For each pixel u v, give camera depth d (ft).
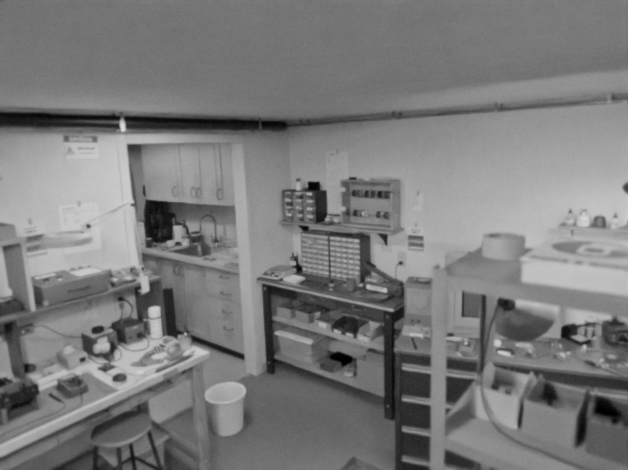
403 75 5.153
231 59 3.930
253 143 11.992
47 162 8.099
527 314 4.081
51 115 7.530
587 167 8.613
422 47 3.702
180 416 10.952
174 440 9.239
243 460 9.322
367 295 10.667
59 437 6.597
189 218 17.162
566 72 5.339
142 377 7.413
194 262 14.036
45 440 6.447
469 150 9.936
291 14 2.674
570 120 8.664
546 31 3.300
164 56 3.717
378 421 10.490
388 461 9.150
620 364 7.419
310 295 11.605
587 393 3.489
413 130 10.670
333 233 12.248
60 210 8.335
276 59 3.995
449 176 10.308
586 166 8.621
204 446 8.615
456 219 10.366
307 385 12.189
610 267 2.667
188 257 14.416
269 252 12.821
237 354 13.986
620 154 8.261
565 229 9.013
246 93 6.305
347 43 3.470
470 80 5.748
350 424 10.412
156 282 9.001
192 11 2.554
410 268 11.298
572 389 3.707
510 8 2.700
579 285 2.741
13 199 7.729
